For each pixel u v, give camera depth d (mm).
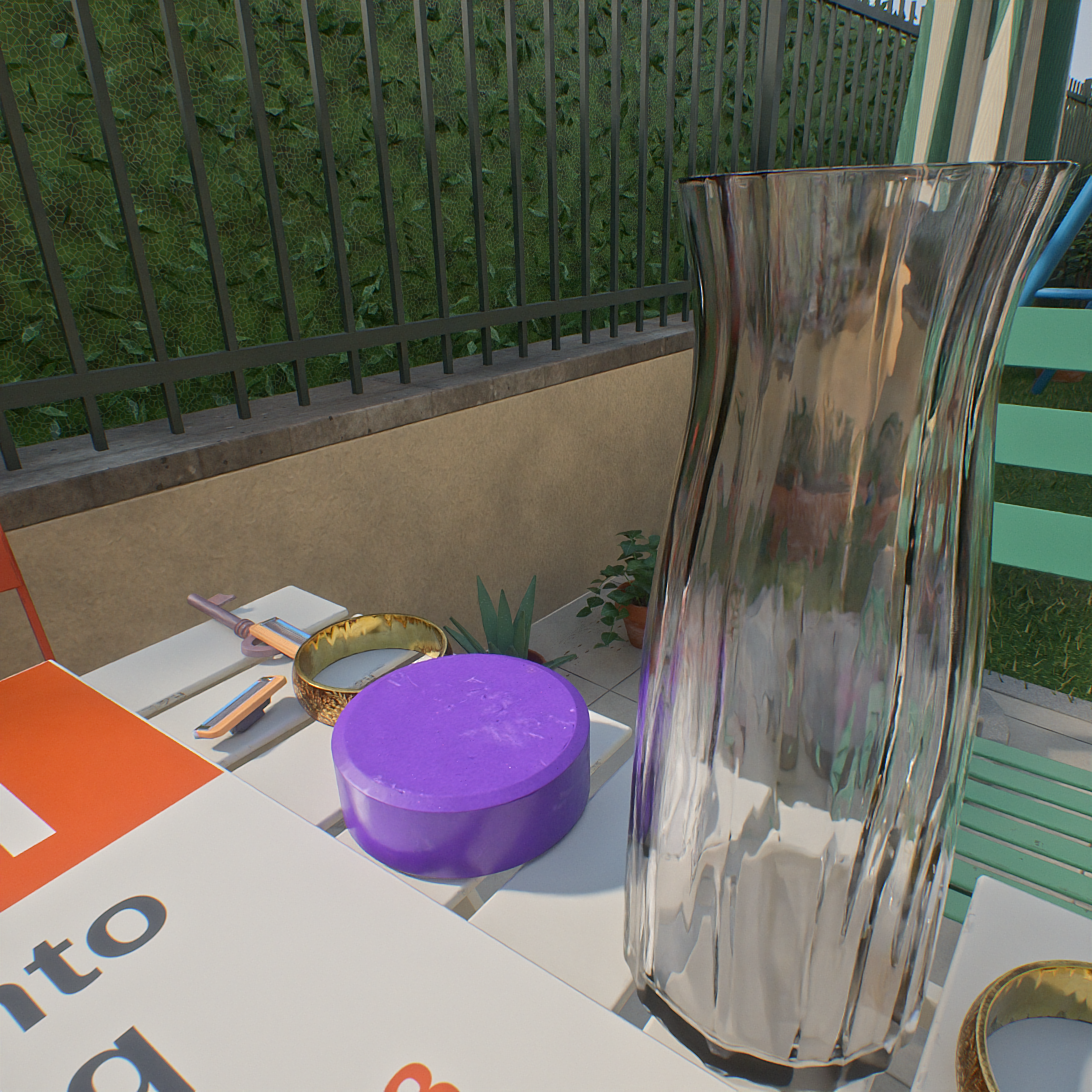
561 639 1738
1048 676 1554
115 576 1059
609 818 270
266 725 323
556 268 1697
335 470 1285
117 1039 194
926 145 992
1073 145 5133
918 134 1021
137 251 1063
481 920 232
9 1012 201
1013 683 1527
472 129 1440
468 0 1359
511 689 288
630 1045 190
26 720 318
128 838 257
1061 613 1783
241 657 374
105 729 311
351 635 369
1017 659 1614
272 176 1177
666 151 1900
